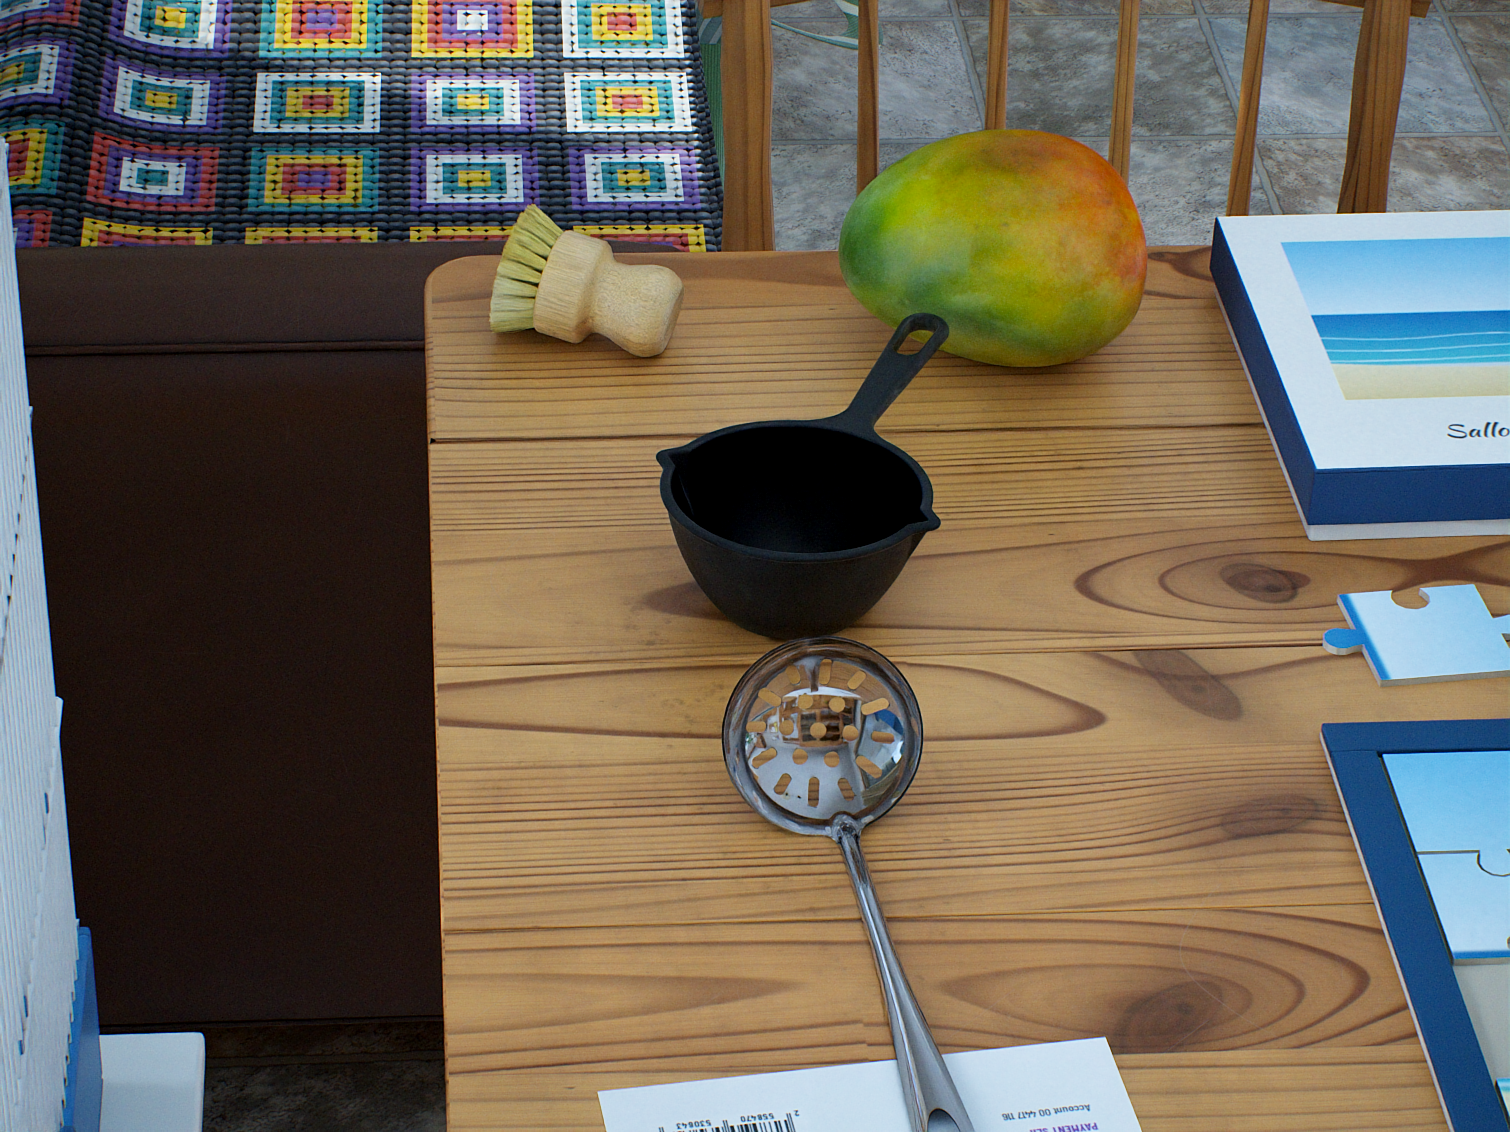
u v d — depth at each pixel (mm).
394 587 2346
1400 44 2145
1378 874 1634
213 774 2430
